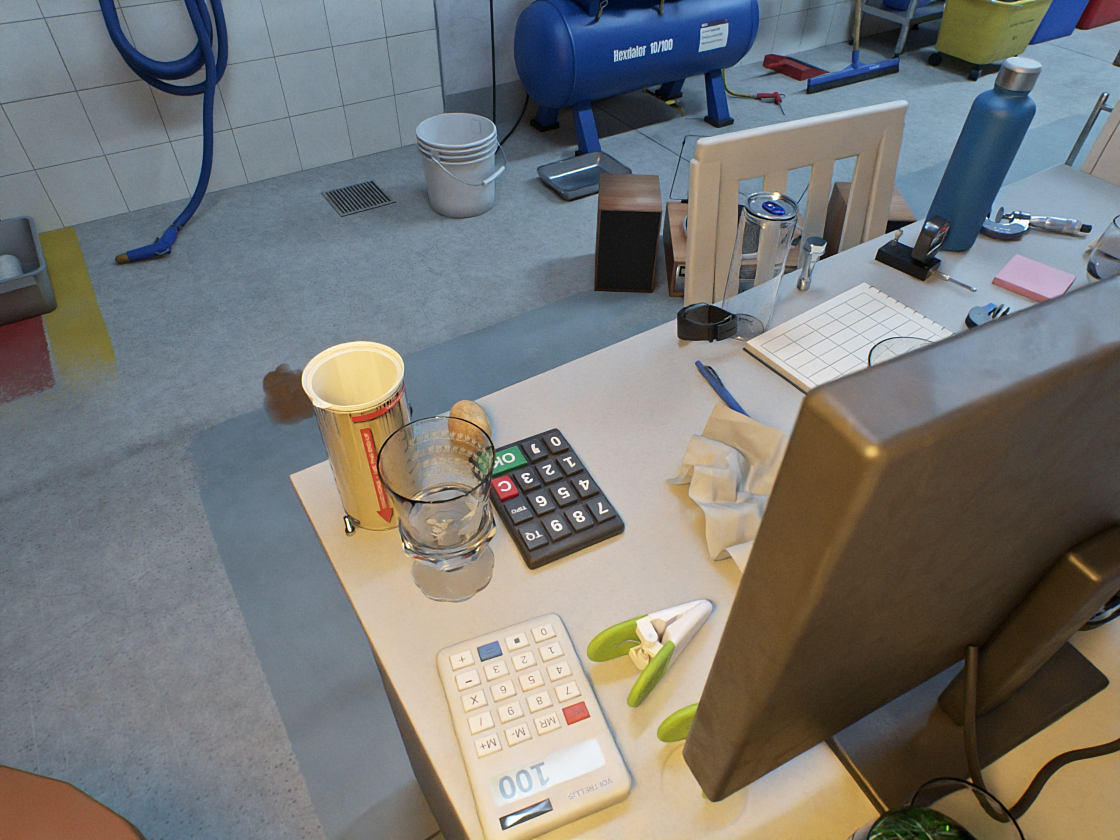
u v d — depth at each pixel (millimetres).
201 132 2448
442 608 586
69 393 1834
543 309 2122
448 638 568
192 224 2426
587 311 2119
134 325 2035
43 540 1516
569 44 2503
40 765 1199
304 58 2484
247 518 1566
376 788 1183
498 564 617
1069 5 3822
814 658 301
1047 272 935
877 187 1274
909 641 361
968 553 305
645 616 538
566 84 2582
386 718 1265
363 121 2725
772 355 804
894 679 405
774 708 324
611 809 482
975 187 918
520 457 680
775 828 476
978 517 278
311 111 2601
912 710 521
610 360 811
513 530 626
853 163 2838
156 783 1183
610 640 530
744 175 1153
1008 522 303
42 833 500
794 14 3568
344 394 606
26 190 2277
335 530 639
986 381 223
